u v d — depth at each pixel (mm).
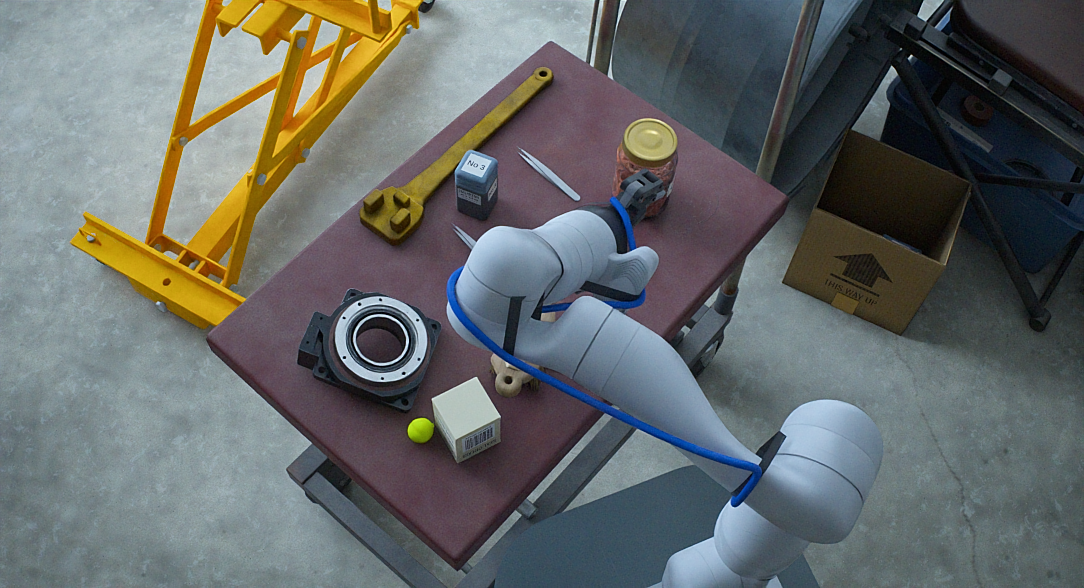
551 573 1560
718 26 1843
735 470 855
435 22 2502
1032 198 1996
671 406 864
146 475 1931
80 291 2122
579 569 1564
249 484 1929
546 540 1585
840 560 1878
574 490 1743
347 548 1875
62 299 2112
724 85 1870
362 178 2272
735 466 840
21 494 1902
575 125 1551
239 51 2451
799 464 846
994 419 2020
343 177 2272
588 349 876
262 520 1896
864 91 2316
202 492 1919
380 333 1377
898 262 1930
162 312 2102
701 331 1893
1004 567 1869
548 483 1945
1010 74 1834
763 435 1998
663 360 873
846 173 2127
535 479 1291
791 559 1027
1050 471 1965
